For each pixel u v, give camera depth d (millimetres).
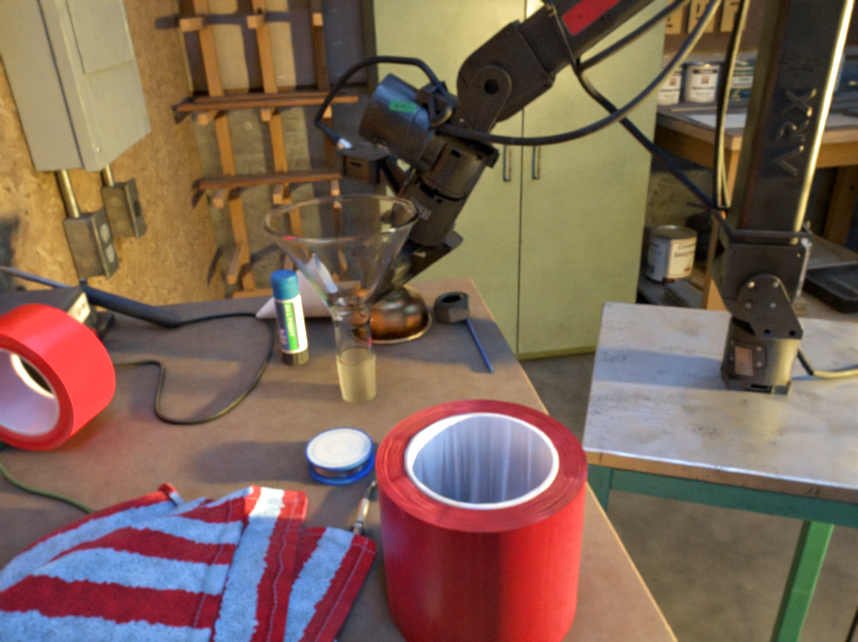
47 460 536
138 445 550
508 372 635
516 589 327
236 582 379
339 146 655
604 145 2097
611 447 544
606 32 508
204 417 576
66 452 545
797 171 522
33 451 547
